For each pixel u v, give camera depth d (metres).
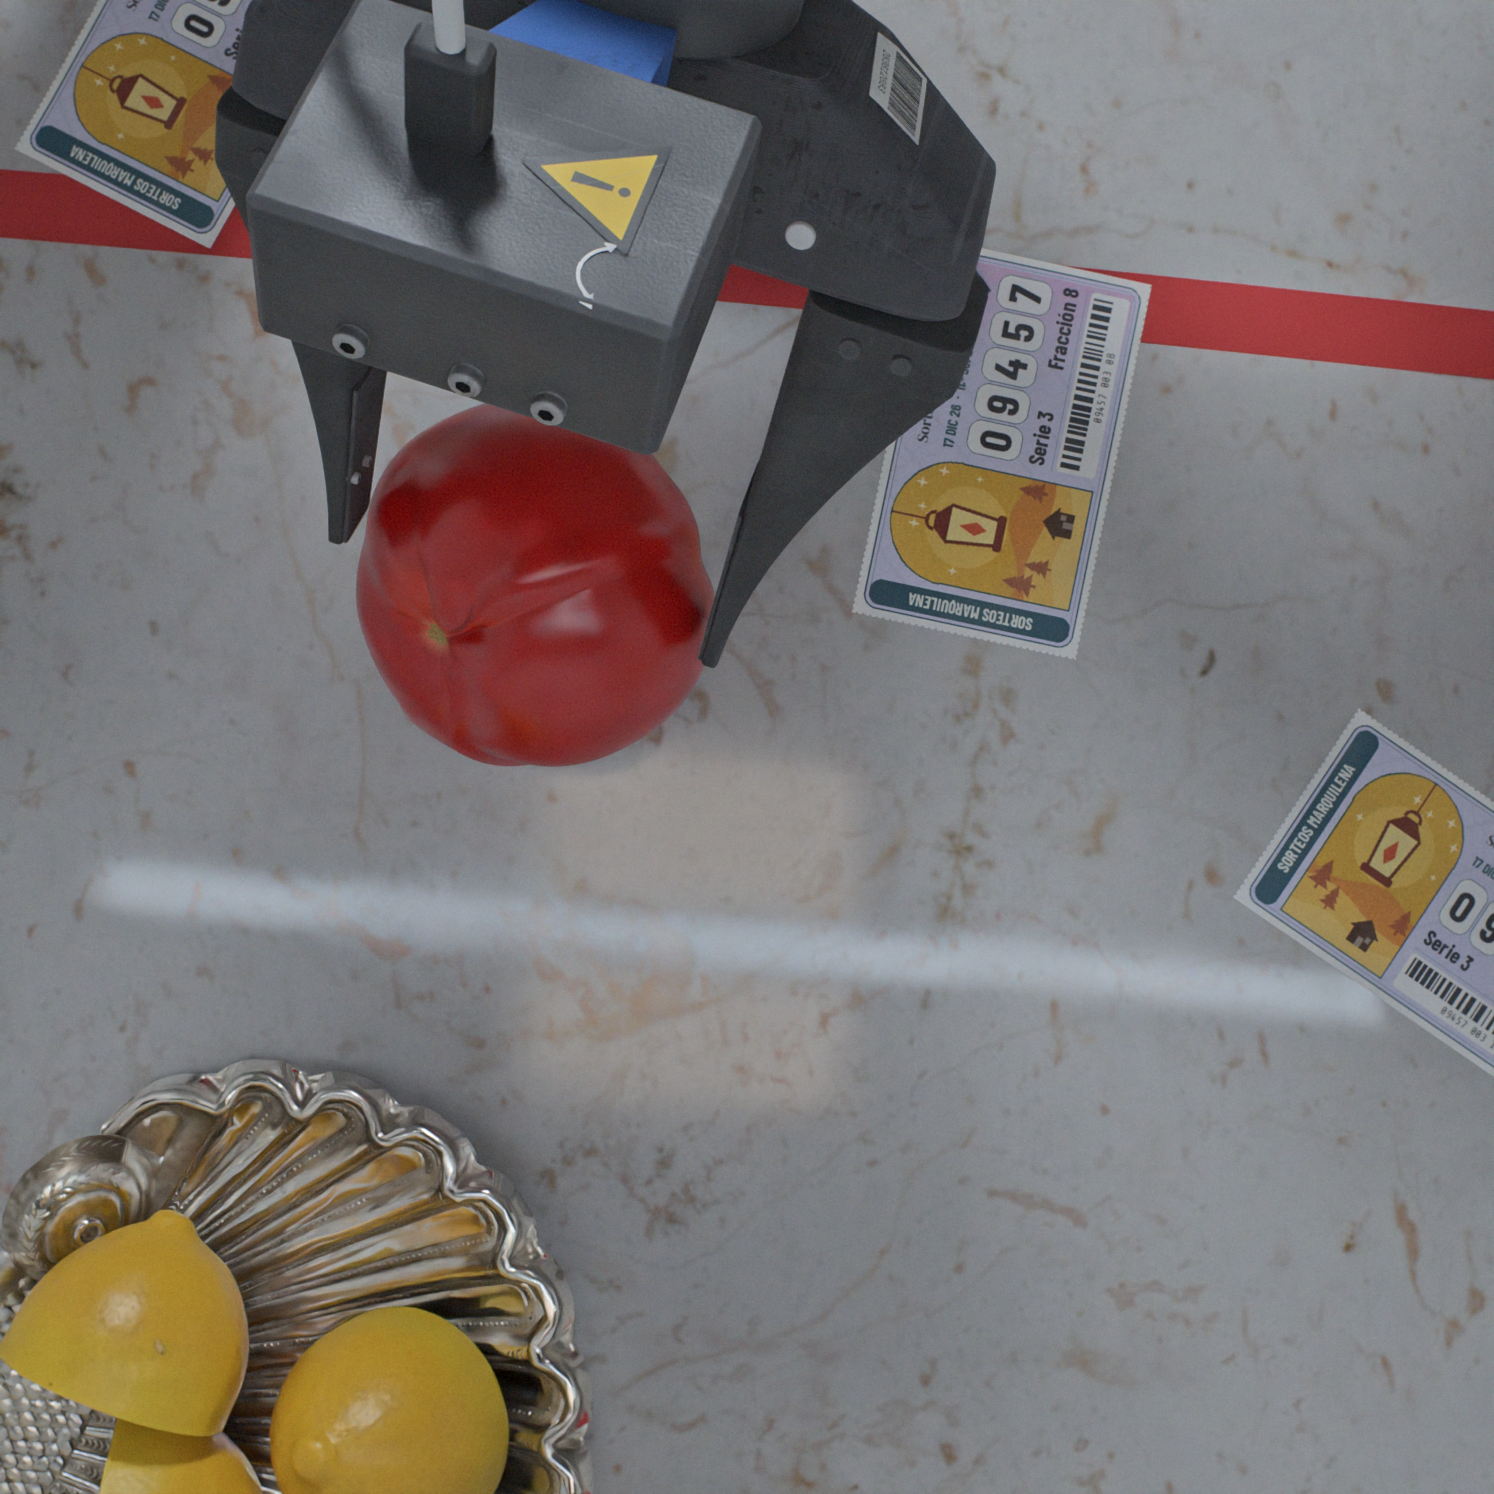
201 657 0.572
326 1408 0.497
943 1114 0.569
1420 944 0.571
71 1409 0.547
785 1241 0.567
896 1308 0.567
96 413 0.574
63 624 0.572
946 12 0.580
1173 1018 0.570
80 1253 0.511
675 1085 0.569
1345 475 0.576
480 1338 0.531
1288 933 0.571
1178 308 0.577
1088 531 0.574
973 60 0.579
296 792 0.571
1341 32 0.580
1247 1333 0.567
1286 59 0.580
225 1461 0.511
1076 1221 0.568
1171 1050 0.570
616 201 0.295
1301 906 0.571
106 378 0.574
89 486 0.573
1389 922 0.571
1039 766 0.572
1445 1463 0.567
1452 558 0.575
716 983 0.570
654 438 0.309
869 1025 0.570
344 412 0.438
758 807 0.571
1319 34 0.580
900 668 0.573
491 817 0.571
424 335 0.303
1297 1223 0.569
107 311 0.575
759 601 0.573
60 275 0.575
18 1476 0.546
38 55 0.577
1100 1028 0.570
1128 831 0.572
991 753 0.572
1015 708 0.573
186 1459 0.503
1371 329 0.577
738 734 0.572
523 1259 0.525
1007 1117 0.569
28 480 0.573
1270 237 0.578
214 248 0.576
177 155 0.576
